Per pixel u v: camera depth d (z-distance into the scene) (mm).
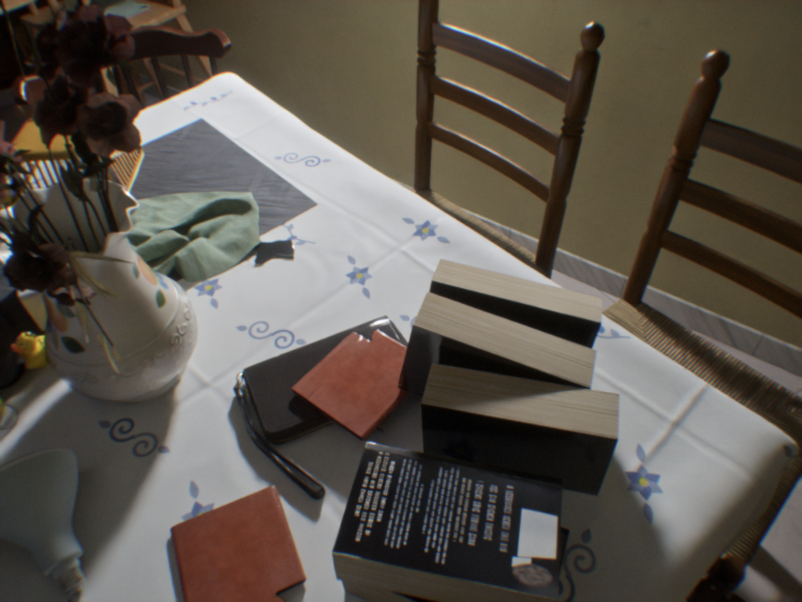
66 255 493
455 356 615
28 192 612
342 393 685
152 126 1124
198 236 897
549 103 1571
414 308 805
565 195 1154
